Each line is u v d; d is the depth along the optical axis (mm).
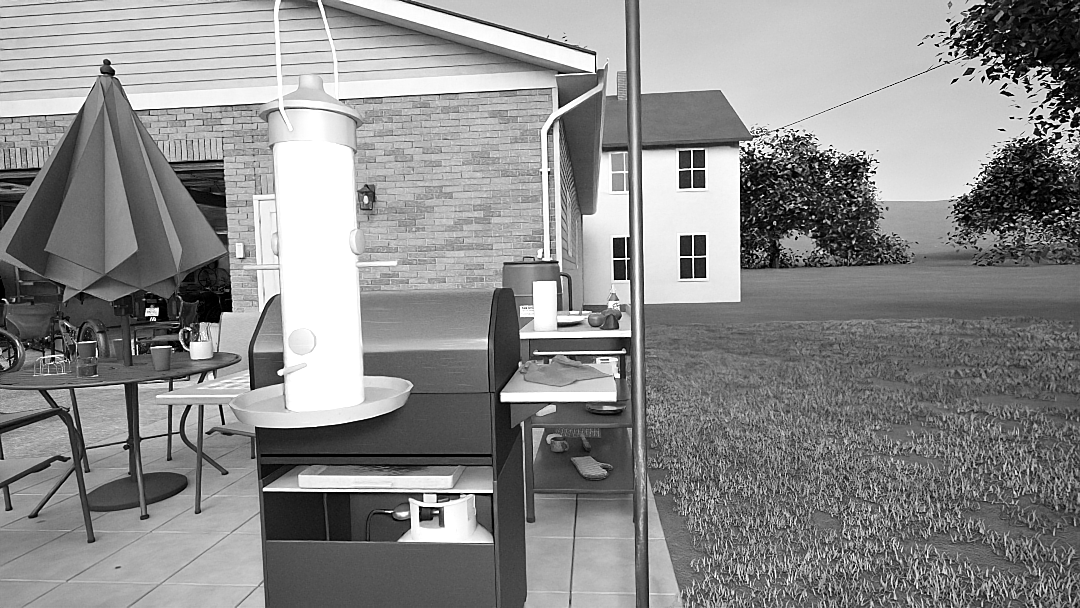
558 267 5152
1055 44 8805
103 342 6596
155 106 5955
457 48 5673
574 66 5294
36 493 3124
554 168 5654
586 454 3058
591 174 10742
